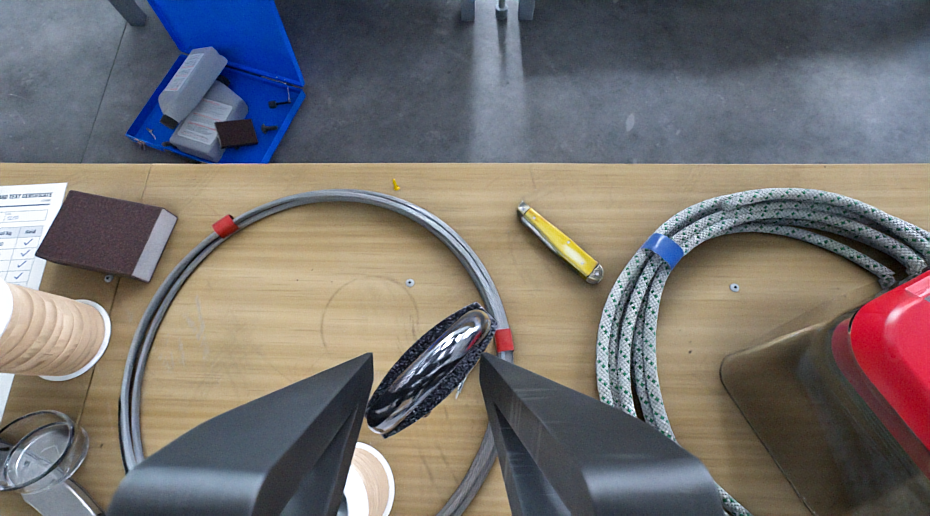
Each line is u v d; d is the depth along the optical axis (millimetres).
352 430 119
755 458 378
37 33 1573
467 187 471
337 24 1524
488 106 1390
